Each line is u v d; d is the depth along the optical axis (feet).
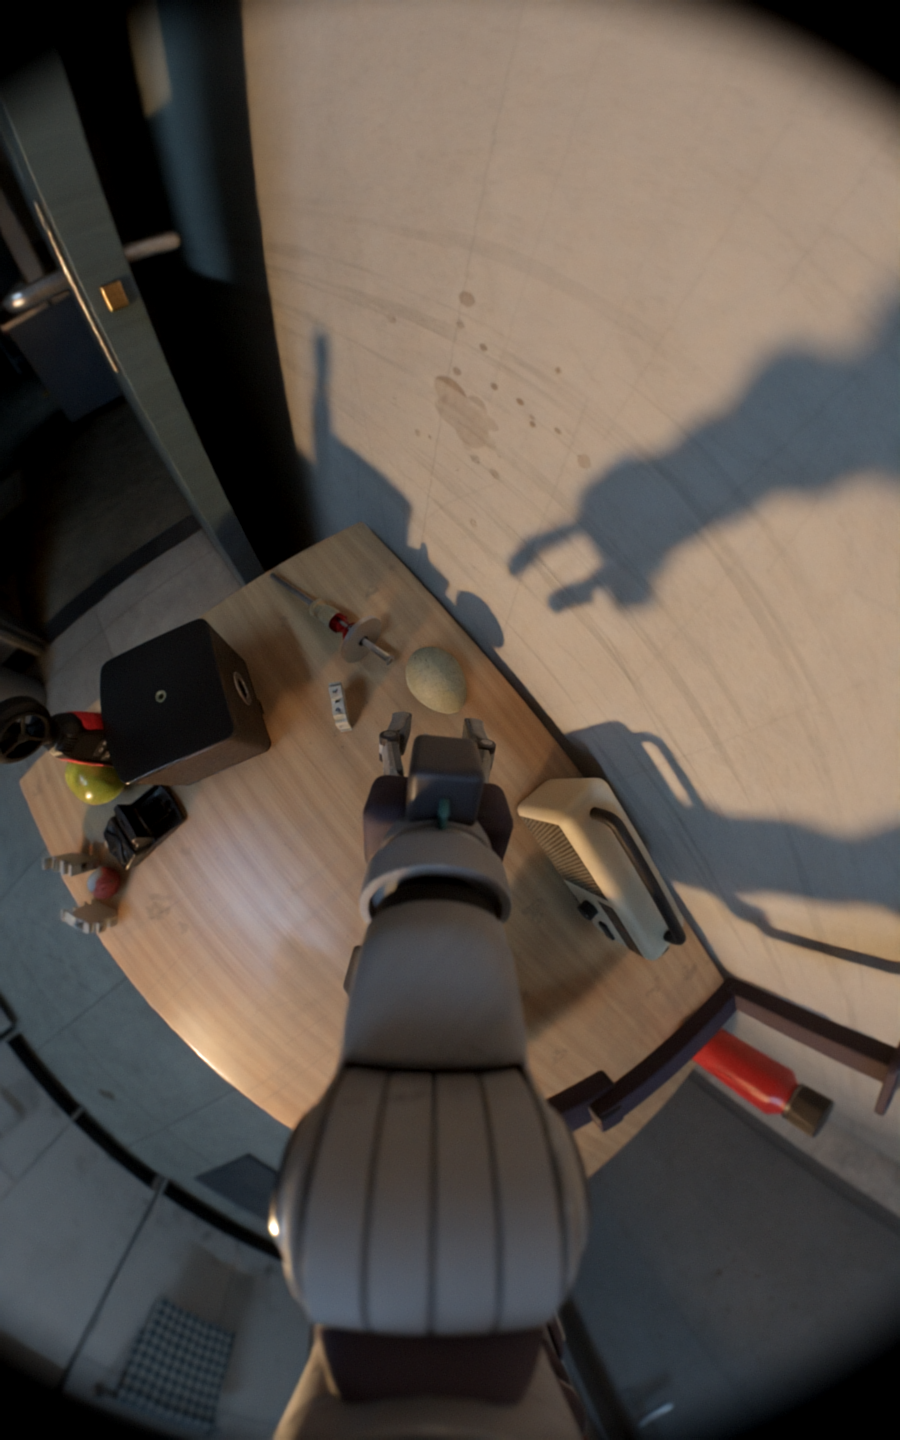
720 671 0.542
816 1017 0.407
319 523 1.790
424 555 1.171
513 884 1.062
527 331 0.358
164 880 0.831
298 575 1.140
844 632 0.296
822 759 0.419
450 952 0.175
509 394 0.484
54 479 3.081
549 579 0.784
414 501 0.978
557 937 1.049
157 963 0.756
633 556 0.554
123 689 0.629
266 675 1.043
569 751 1.276
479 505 0.784
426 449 0.763
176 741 0.639
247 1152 1.919
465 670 1.190
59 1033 1.747
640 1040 1.005
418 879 0.373
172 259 0.595
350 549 1.206
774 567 0.346
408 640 1.171
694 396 0.276
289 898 0.913
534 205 0.165
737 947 0.991
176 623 3.189
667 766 0.844
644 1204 1.220
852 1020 0.484
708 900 1.018
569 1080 0.915
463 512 0.850
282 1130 2.134
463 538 0.933
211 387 1.521
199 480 0.871
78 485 3.175
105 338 0.315
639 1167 1.659
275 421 1.256
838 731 0.369
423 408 0.655
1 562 2.651
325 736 1.044
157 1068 2.020
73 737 0.507
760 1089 0.546
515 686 1.299
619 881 0.771
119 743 0.601
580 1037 0.970
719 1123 1.589
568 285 0.255
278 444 1.427
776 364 0.169
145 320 0.336
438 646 1.189
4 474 2.811
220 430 2.052
